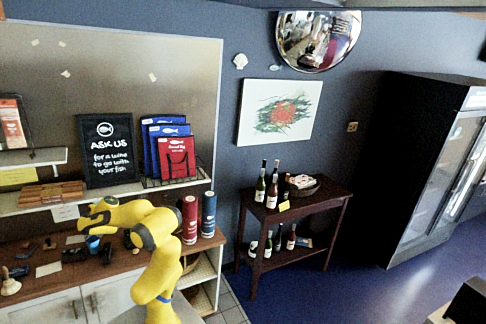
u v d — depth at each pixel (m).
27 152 1.475
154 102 1.730
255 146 2.275
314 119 2.465
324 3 1.135
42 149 1.524
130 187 1.728
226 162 2.203
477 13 2.644
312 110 2.356
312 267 2.950
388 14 2.347
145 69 1.624
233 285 2.636
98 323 1.700
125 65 1.565
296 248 2.724
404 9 1.009
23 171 1.547
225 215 2.451
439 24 2.722
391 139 2.677
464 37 3.017
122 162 1.716
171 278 1.259
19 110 1.422
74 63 1.448
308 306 2.518
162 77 1.689
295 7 1.435
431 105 2.328
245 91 1.967
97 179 1.667
